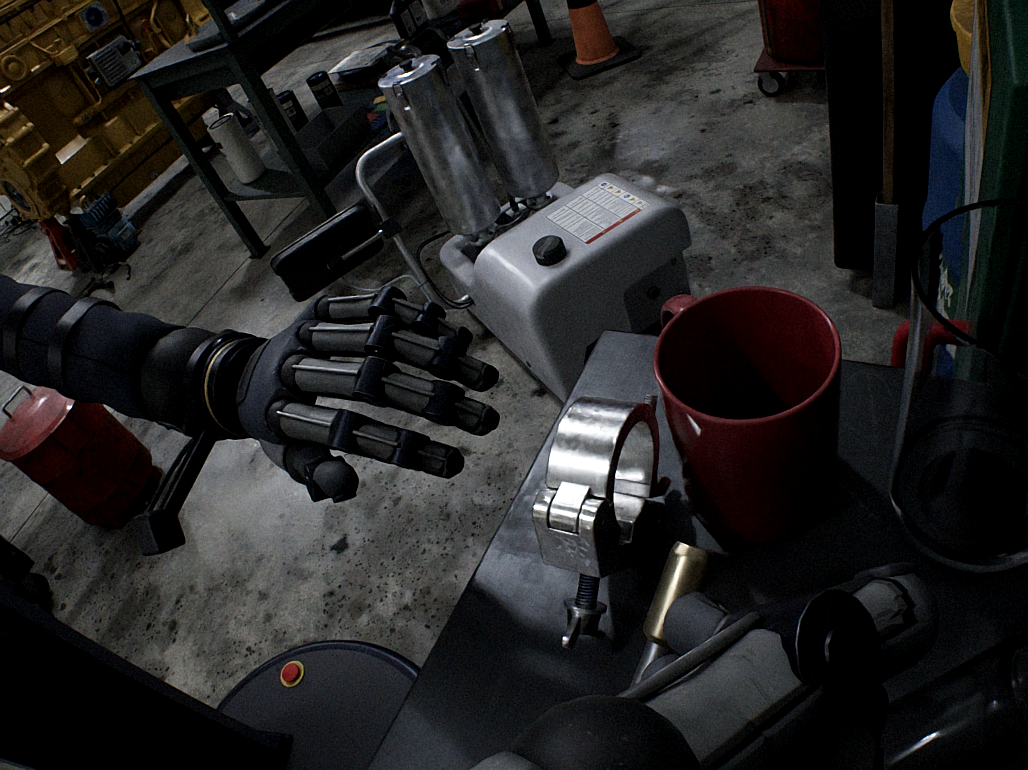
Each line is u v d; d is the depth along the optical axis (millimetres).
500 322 1714
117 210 3214
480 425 284
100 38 3078
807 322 302
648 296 1648
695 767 65
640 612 328
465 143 1623
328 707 1036
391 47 2638
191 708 848
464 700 325
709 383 353
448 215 1746
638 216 1460
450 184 1665
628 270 1497
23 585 1741
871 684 80
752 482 292
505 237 1565
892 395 360
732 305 320
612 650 320
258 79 1960
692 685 76
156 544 382
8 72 2715
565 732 66
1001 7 309
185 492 400
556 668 322
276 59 2074
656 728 66
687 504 360
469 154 1643
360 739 984
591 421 295
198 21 3535
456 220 1748
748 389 362
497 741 306
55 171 2965
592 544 279
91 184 3185
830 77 1242
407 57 2640
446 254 1923
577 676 316
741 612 94
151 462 1967
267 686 1094
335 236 1711
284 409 299
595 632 312
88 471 1748
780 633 81
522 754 67
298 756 991
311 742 1002
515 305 1485
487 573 371
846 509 327
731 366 349
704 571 241
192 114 3681
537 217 1579
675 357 324
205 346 391
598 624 328
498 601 357
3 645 612
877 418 354
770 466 282
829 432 285
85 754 676
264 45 2087
